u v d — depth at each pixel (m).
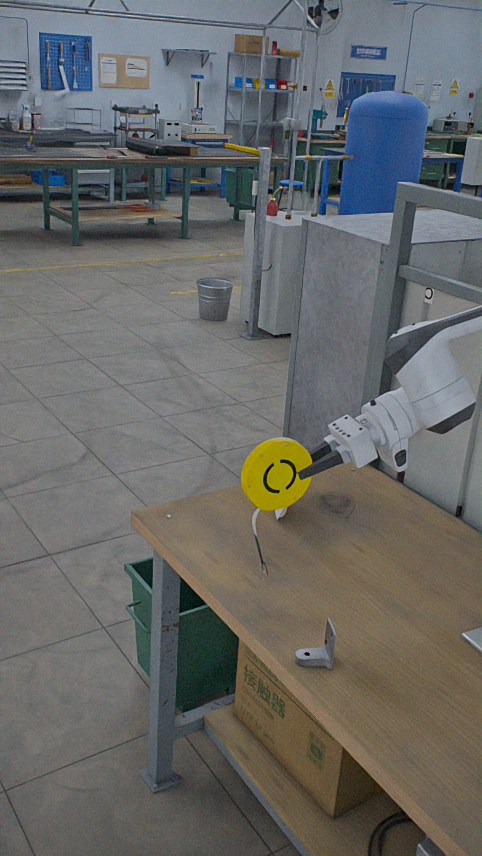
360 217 2.529
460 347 2.081
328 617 1.638
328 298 2.426
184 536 1.877
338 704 1.419
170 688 2.131
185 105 11.263
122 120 10.293
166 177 11.460
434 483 2.239
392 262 2.174
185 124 11.101
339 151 10.107
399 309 2.227
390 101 5.669
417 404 1.363
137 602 2.453
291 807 1.975
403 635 1.602
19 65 9.839
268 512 2.000
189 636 2.338
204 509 1.994
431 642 1.588
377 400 1.442
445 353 1.345
